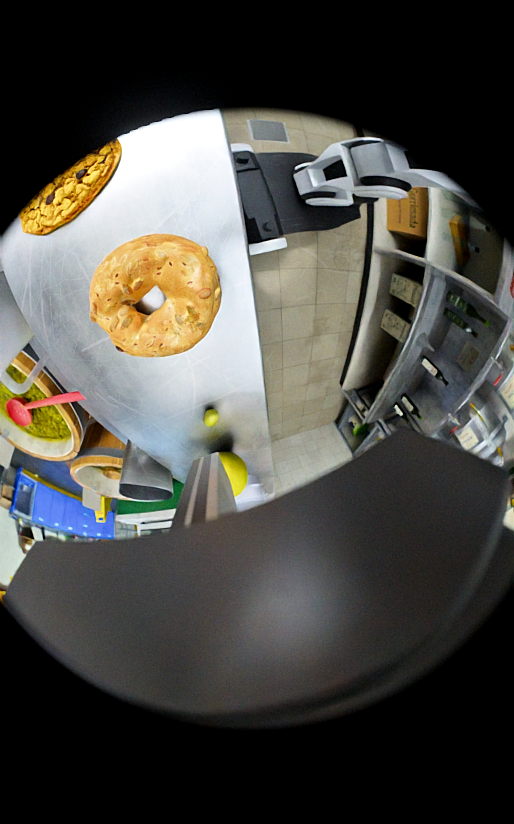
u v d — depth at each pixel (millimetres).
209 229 67
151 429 202
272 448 2210
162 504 670
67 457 309
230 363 161
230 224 67
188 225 60
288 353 1235
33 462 1195
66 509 1896
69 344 87
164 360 138
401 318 797
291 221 422
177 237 55
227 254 84
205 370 160
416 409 1009
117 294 64
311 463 2020
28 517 923
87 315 79
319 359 1347
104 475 547
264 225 403
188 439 239
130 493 299
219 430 241
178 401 180
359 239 569
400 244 470
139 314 89
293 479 1940
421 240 311
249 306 121
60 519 1638
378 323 1003
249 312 125
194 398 183
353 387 1577
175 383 161
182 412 195
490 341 300
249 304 120
